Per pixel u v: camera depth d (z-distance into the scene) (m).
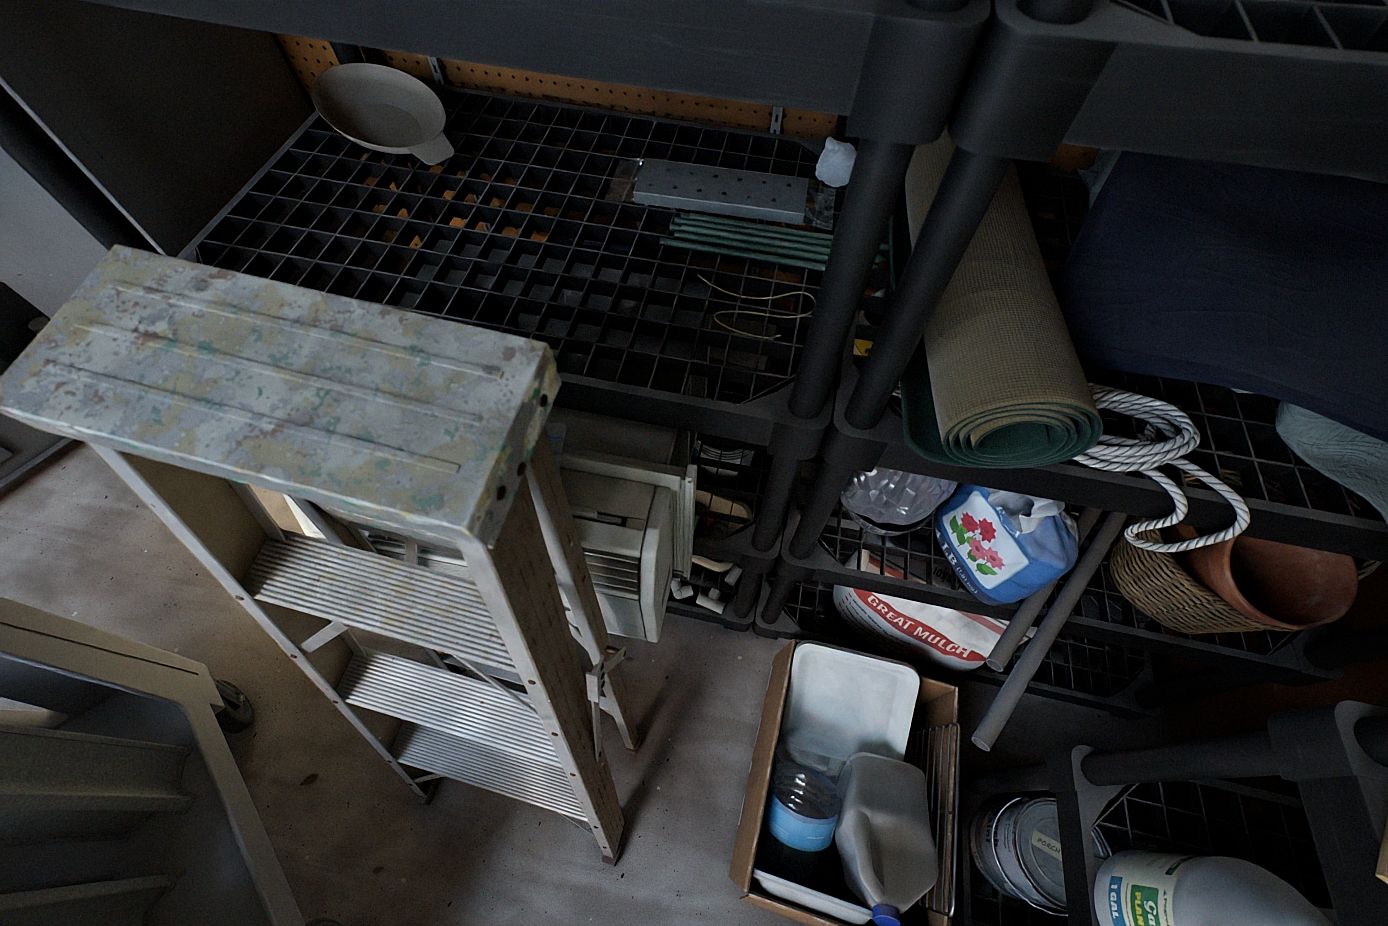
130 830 1.082
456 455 0.377
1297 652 1.027
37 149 0.644
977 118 0.400
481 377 0.400
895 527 1.117
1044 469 0.702
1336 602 0.835
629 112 1.078
